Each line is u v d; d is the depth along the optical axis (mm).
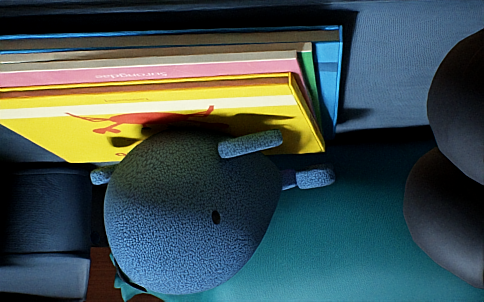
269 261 921
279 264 919
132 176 712
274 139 727
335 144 970
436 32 678
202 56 639
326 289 909
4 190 1079
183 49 645
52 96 682
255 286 923
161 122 752
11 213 1072
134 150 747
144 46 650
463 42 76
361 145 958
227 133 789
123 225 694
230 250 731
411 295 895
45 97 683
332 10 650
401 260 891
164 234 693
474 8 644
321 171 837
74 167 1084
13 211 1072
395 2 644
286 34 648
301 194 928
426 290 891
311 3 645
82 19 666
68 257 1058
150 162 717
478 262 85
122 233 694
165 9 655
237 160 743
